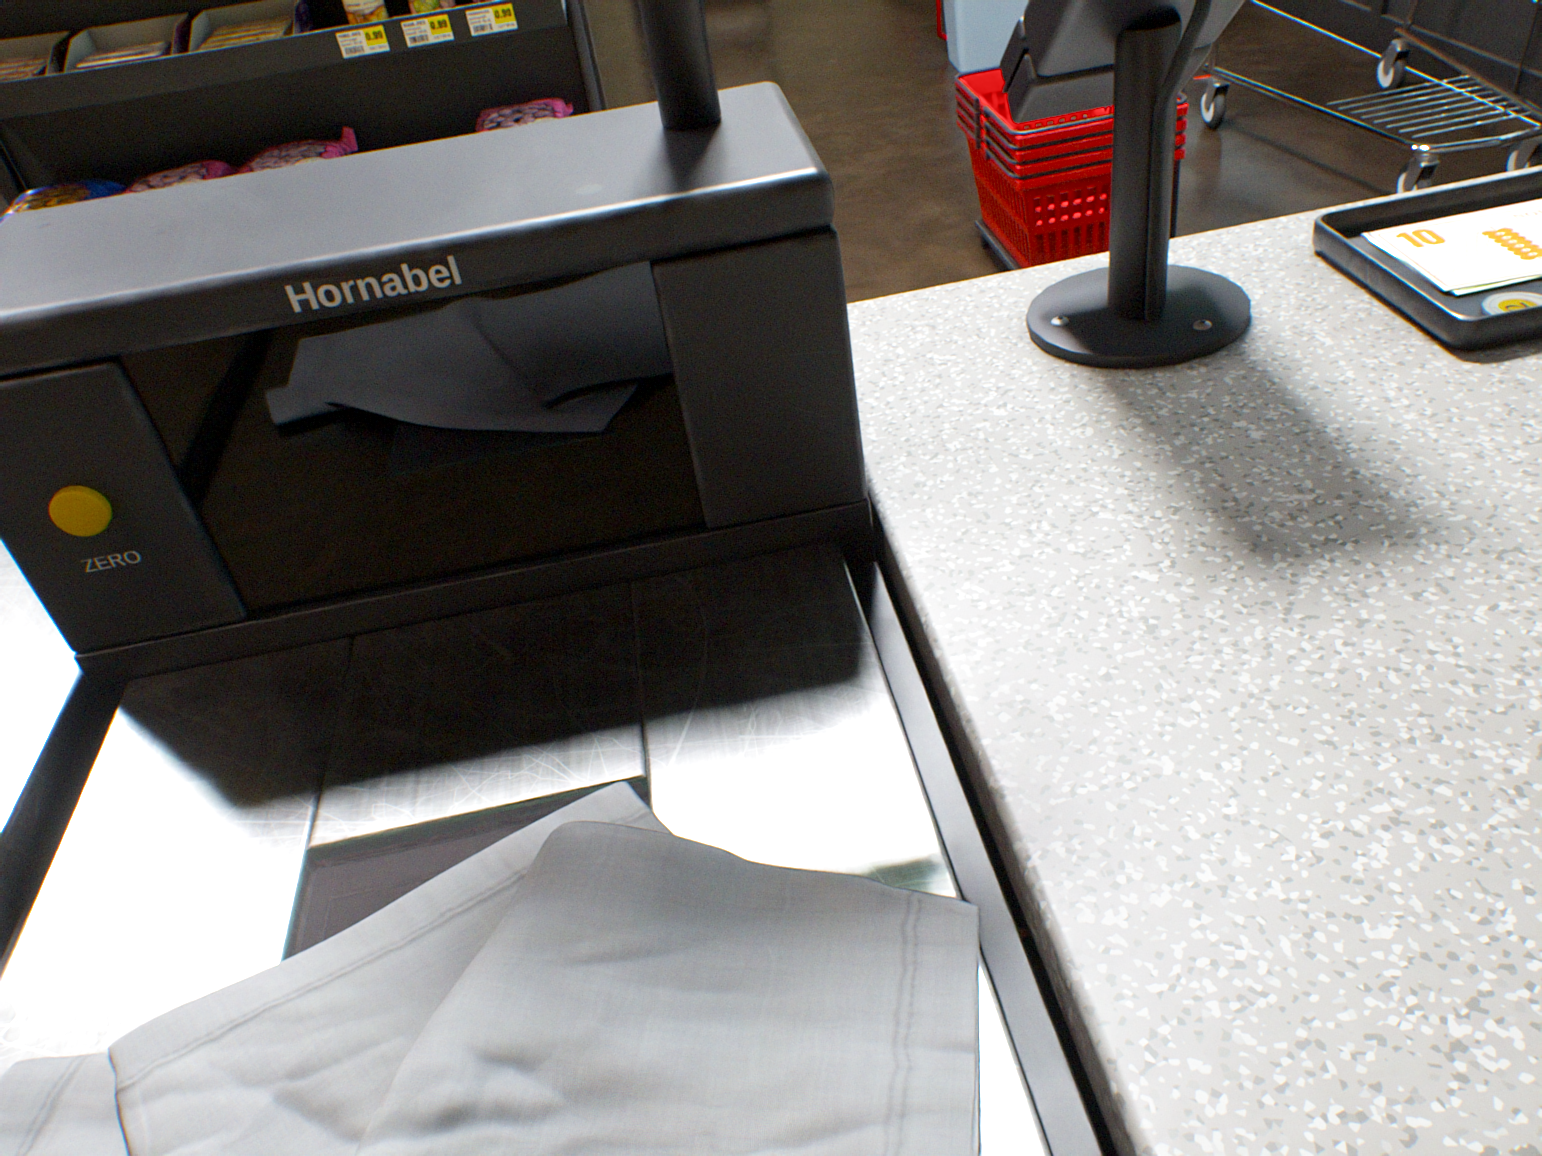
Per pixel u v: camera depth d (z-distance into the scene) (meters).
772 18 4.860
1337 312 0.563
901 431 0.531
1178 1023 0.294
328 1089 0.304
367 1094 0.302
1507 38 3.034
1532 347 0.516
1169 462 0.484
